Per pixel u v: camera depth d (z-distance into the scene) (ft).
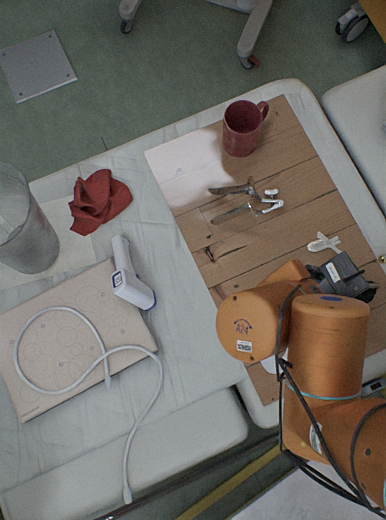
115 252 3.345
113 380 3.307
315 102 3.762
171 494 5.297
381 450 1.660
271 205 3.541
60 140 6.270
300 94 3.785
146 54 6.546
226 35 6.600
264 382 3.289
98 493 3.148
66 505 3.133
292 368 2.143
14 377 3.213
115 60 6.530
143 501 4.013
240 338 2.185
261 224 3.543
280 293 2.253
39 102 6.398
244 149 3.550
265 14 6.236
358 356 2.059
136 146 3.699
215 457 5.378
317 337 2.028
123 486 3.157
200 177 3.631
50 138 6.278
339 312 1.989
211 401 3.271
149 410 3.260
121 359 3.232
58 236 3.542
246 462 5.363
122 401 3.275
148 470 3.176
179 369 3.319
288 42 6.565
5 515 3.137
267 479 5.321
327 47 6.542
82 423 3.245
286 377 2.213
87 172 3.654
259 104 3.449
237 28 6.623
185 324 3.388
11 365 3.231
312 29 6.608
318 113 3.744
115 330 3.277
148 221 3.562
